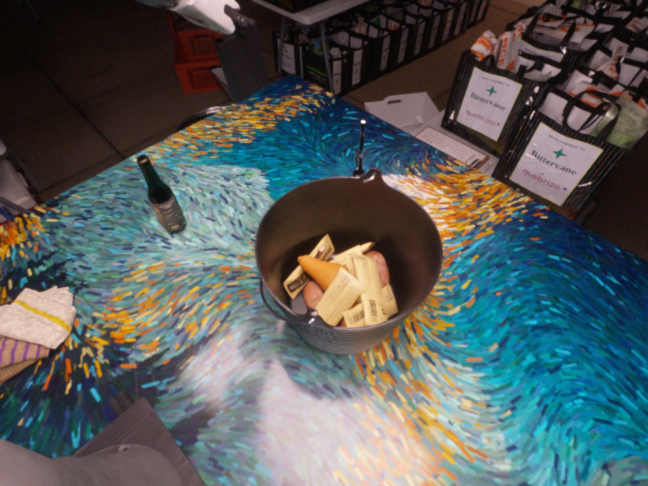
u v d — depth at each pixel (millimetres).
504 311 800
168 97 2931
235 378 717
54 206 999
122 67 3236
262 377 718
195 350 752
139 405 653
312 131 1191
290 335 770
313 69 2797
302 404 687
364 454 636
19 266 880
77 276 861
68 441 649
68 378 717
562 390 697
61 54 3405
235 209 987
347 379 715
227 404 688
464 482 609
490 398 690
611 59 1349
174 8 530
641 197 2231
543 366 726
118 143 2581
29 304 764
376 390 702
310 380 714
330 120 1227
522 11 3921
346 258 769
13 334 705
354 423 667
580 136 1100
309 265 755
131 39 3570
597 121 1215
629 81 1418
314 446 644
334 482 611
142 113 2800
